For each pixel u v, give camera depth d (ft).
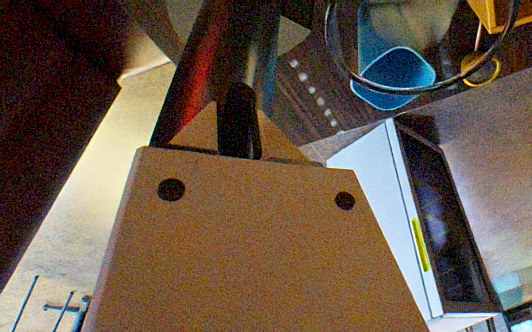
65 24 1.983
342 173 0.366
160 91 4.340
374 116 1.578
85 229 5.991
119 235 0.198
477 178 7.659
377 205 4.744
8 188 1.437
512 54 1.519
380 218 4.590
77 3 1.926
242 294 0.201
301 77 1.344
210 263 0.210
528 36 1.472
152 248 0.201
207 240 0.225
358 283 0.246
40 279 6.959
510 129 6.653
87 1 1.935
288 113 1.452
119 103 4.314
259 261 0.228
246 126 0.487
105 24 2.050
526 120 6.585
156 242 0.206
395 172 4.888
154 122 4.649
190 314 0.177
